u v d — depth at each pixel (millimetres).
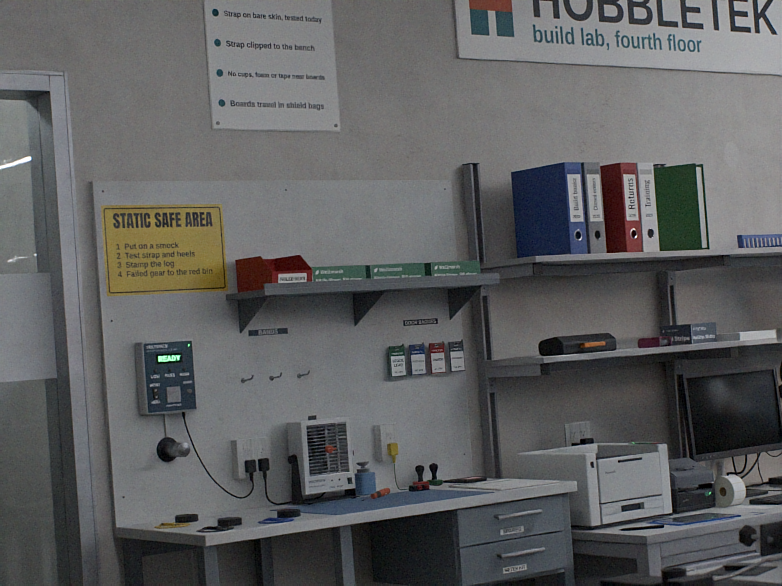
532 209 5625
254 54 5211
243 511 4987
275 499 5129
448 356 5558
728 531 5230
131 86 4957
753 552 5298
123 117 4935
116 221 4874
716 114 6423
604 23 6090
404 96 5549
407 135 5546
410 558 5101
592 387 5956
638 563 5054
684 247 5888
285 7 5290
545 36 5917
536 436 5788
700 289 6309
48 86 4792
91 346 4826
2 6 4734
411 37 5582
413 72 5577
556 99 5945
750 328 6456
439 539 4983
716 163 6405
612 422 6001
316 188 5293
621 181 5640
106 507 4821
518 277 5633
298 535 5195
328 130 5356
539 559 5092
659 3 6263
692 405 5777
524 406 5765
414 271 5287
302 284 4975
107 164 4894
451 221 5602
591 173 5561
